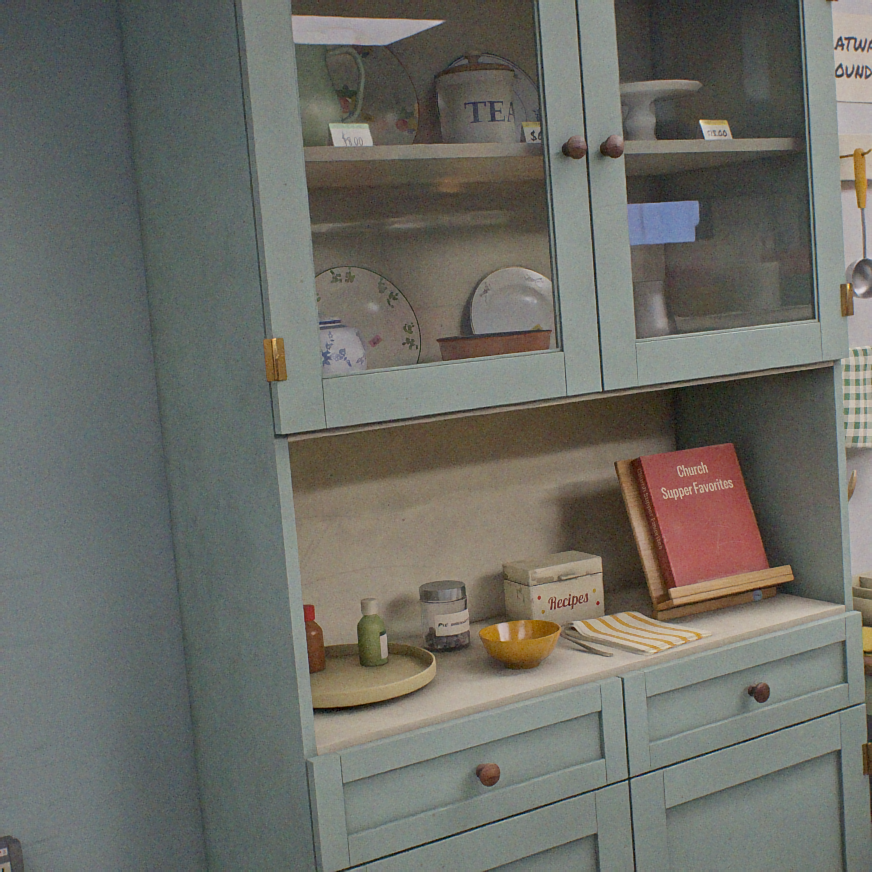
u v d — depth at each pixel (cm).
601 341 189.1
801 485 224.6
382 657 201.5
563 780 189.7
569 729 190.7
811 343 210.1
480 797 182.6
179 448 194.1
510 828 185.4
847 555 219.4
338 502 214.5
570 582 221.2
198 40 170.7
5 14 186.6
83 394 194.9
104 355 196.2
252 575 177.4
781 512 229.2
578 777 191.0
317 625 201.2
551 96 182.6
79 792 197.6
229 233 170.0
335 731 177.0
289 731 173.7
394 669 198.7
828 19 208.5
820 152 209.0
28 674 192.9
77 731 197.0
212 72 168.3
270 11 161.2
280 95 162.4
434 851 179.3
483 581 229.4
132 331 198.2
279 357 164.0
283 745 175.9
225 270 172.5
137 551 200.3
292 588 168.7
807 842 216.5
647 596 236.7
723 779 205.3
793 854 215.1
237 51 161.5
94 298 195.0
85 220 193.8
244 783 189.2
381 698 184.9
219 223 172.2
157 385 198.5
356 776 172.6
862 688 220.1
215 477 184.0
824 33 208.2
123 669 200.1
